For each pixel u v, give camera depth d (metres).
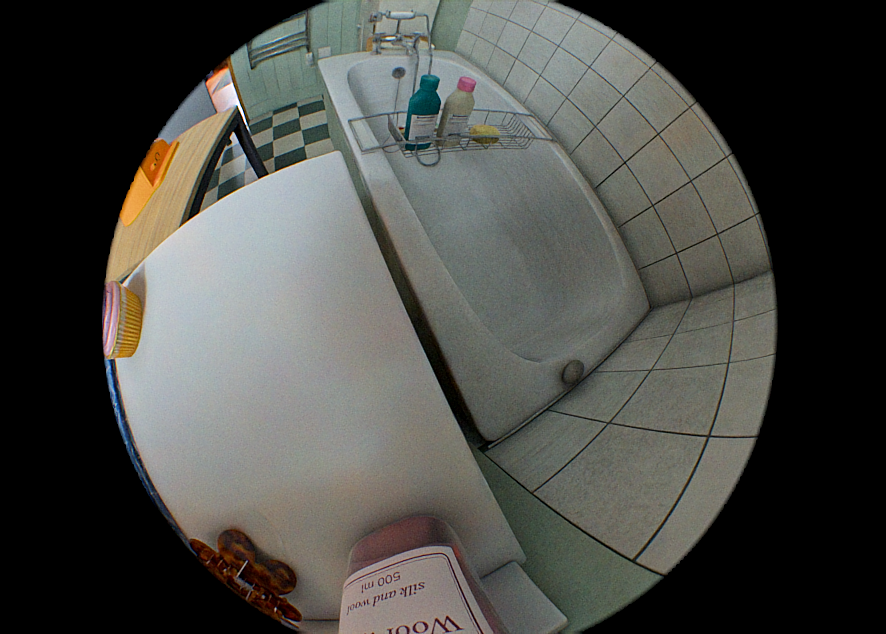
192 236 0.102
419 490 0.112
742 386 0.100
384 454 0.113
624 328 0.494
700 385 0.172
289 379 0.108
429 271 0.396
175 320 0.091
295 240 0.122
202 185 0.210
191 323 0.095
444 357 0.378
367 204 0.578
